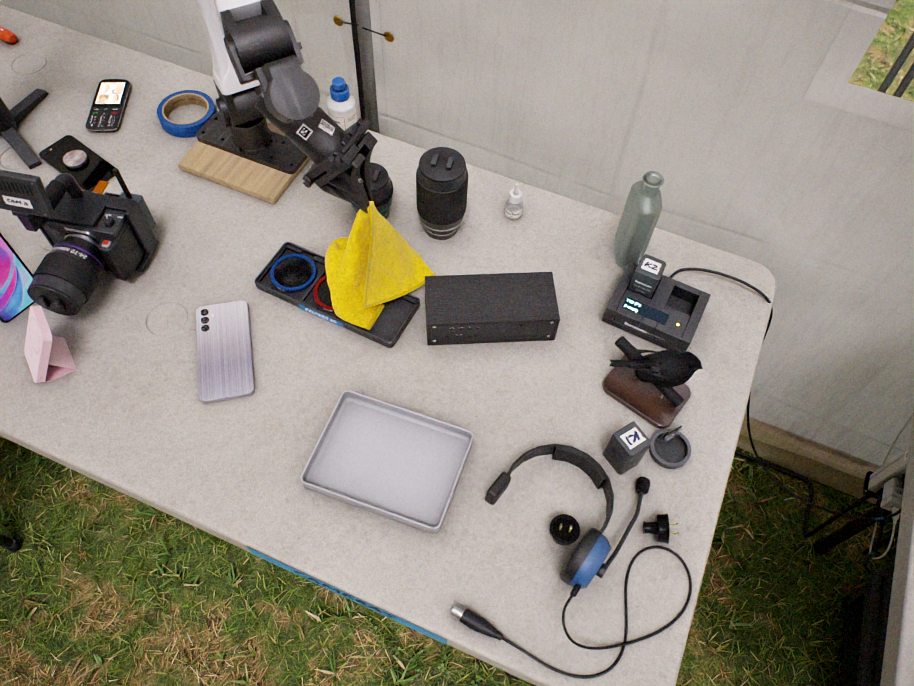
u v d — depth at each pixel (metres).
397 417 1.068
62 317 1.140
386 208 1.231
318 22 1.344
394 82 1.386
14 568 1.655
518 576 0.962
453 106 1.374
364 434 1.053
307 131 0.928
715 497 1.029
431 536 0.985
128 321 1.141
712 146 1.214
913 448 1.107
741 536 1.757
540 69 1.227
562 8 1.122
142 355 1.111
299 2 1.325
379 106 1.451
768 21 1.016
